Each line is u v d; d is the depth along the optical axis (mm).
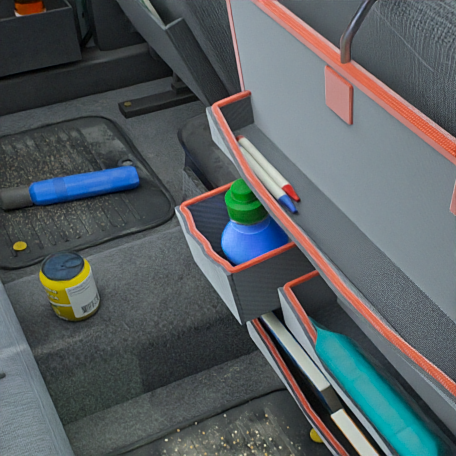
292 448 949
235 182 575
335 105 427
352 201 490
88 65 1485
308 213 517
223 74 996
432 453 465
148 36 1193
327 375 554
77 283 906
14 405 668
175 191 1327
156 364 992
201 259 643
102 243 1225
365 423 531
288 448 950
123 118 1492
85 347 951
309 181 538
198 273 1040
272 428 972
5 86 1437
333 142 465
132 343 961
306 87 457
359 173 453
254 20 478
